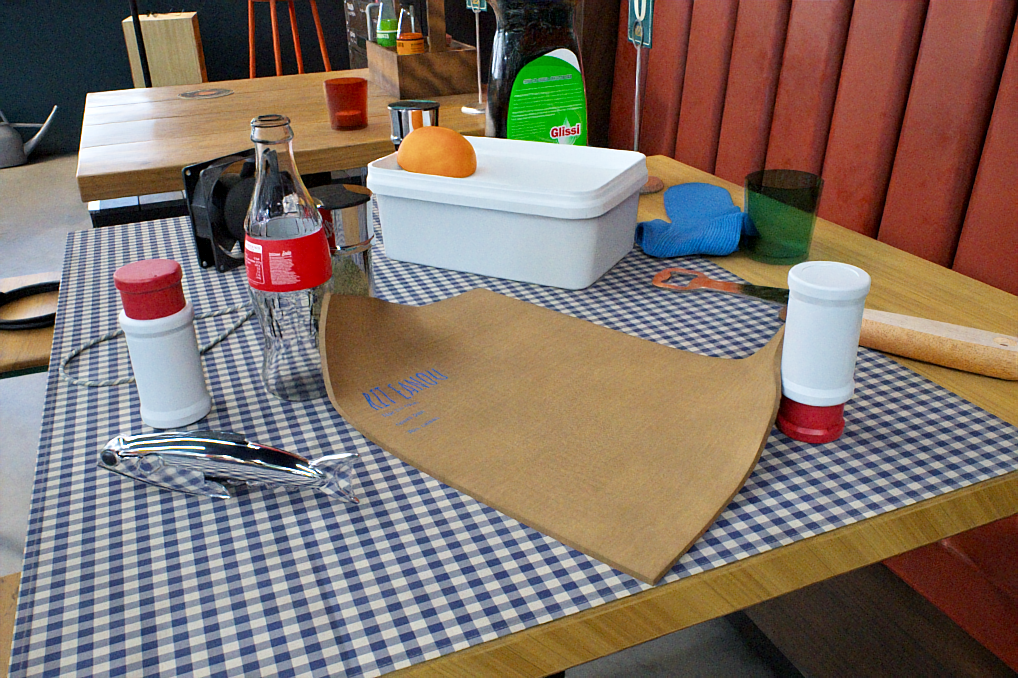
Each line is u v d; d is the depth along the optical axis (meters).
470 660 0.373
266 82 1.759
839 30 1.539
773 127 1.713
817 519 0.439
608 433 0.510
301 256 0.522
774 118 1.708
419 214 0.755
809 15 1.589
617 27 2.228
